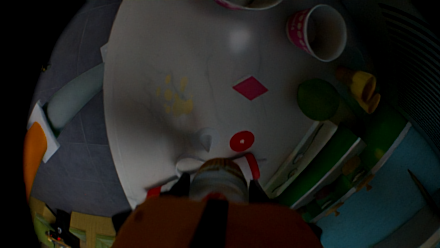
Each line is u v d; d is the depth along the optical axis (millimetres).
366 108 211
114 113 125
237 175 137
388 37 70
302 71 192
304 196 435
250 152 295
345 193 429
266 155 324
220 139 239
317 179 403
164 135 188
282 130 281
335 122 334
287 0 96
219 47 131
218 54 137
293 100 233
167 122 176
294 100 234
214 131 220
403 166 258
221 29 114
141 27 71
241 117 222
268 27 126
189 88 156
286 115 254
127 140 161
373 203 343
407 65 78
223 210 65
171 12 75
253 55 153
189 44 115
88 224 1053
